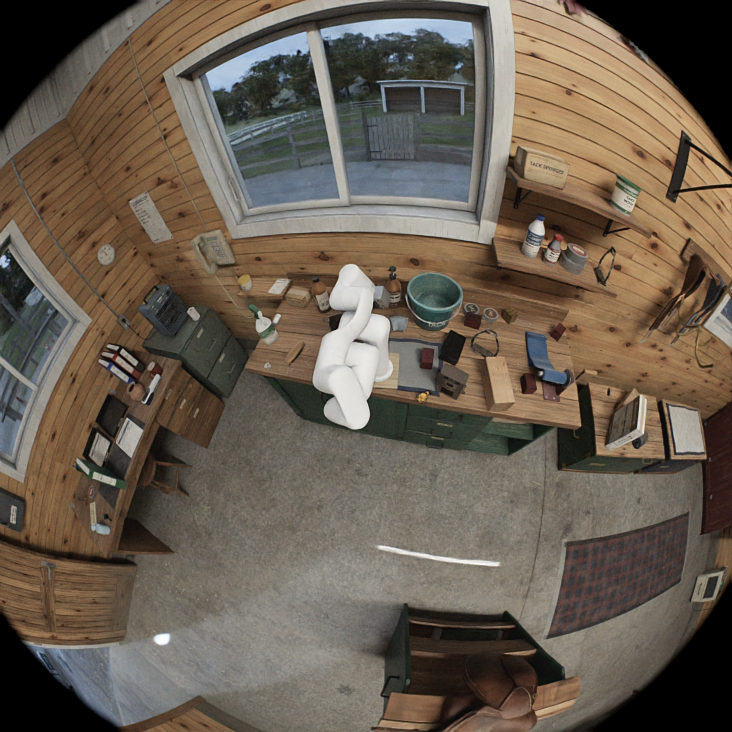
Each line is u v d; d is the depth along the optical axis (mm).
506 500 1475
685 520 736
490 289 1151
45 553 572
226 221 1147
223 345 2011
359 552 1453
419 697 377
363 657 1023
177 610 1197
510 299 1129
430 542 1427
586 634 680
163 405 1444
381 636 1108
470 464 1655
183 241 1341
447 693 513
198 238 1212
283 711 697
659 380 1073
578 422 838
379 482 1690
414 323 1214
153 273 1693
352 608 1244
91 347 1254
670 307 609
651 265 596
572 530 1228
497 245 864
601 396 1233
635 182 386
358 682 895
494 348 1084
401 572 1347
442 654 670
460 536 1412
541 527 1312
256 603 1285
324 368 721
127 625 985
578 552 1121
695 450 737
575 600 913
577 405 876
